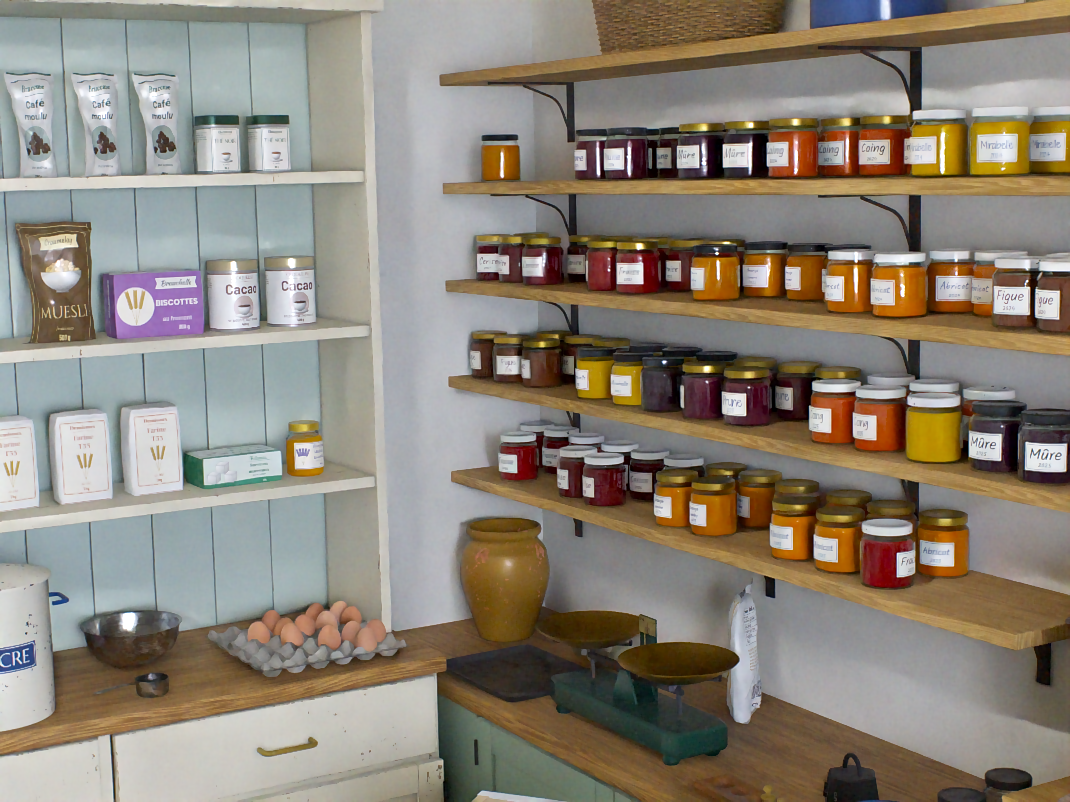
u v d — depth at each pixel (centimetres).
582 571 383.5
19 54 324.9
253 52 348.4
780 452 282.4
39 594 294.8
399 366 373.8
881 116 275.2
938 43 271.1
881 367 294.4
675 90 338.1
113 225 337.4
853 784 266.9
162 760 303.9
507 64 379.8
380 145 366.2
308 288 340.8
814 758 292.8
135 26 335.6
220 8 317.8
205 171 329.2
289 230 356.3
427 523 381.2
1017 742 274.9
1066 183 226.4
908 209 285.5
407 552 379.4
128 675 322.6
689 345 341.5
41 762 292.8
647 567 361.1
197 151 331.5
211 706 307.5
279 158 334.5
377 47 363.5
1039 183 230.3
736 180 286.4
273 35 350.2
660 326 349.5
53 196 330.9
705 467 325.2
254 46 348.4
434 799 333.3
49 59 327.9
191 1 312.3
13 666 290.9
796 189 273.2
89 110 317.6
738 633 310.4
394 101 366.8
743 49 281.5
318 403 363.6
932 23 244.6
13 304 329.0
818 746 298.7
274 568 362.2
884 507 282.4
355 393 348.6
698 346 339.0
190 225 345.3
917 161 251.8
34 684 294.3
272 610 344.1
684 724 292.7
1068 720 265.3
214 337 324.0
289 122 335.5
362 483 342.9
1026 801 234.4
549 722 315.0
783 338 316.3
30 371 332.0
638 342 356.7
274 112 352.0
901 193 253.0
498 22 377.6
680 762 292.3
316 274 360.1
